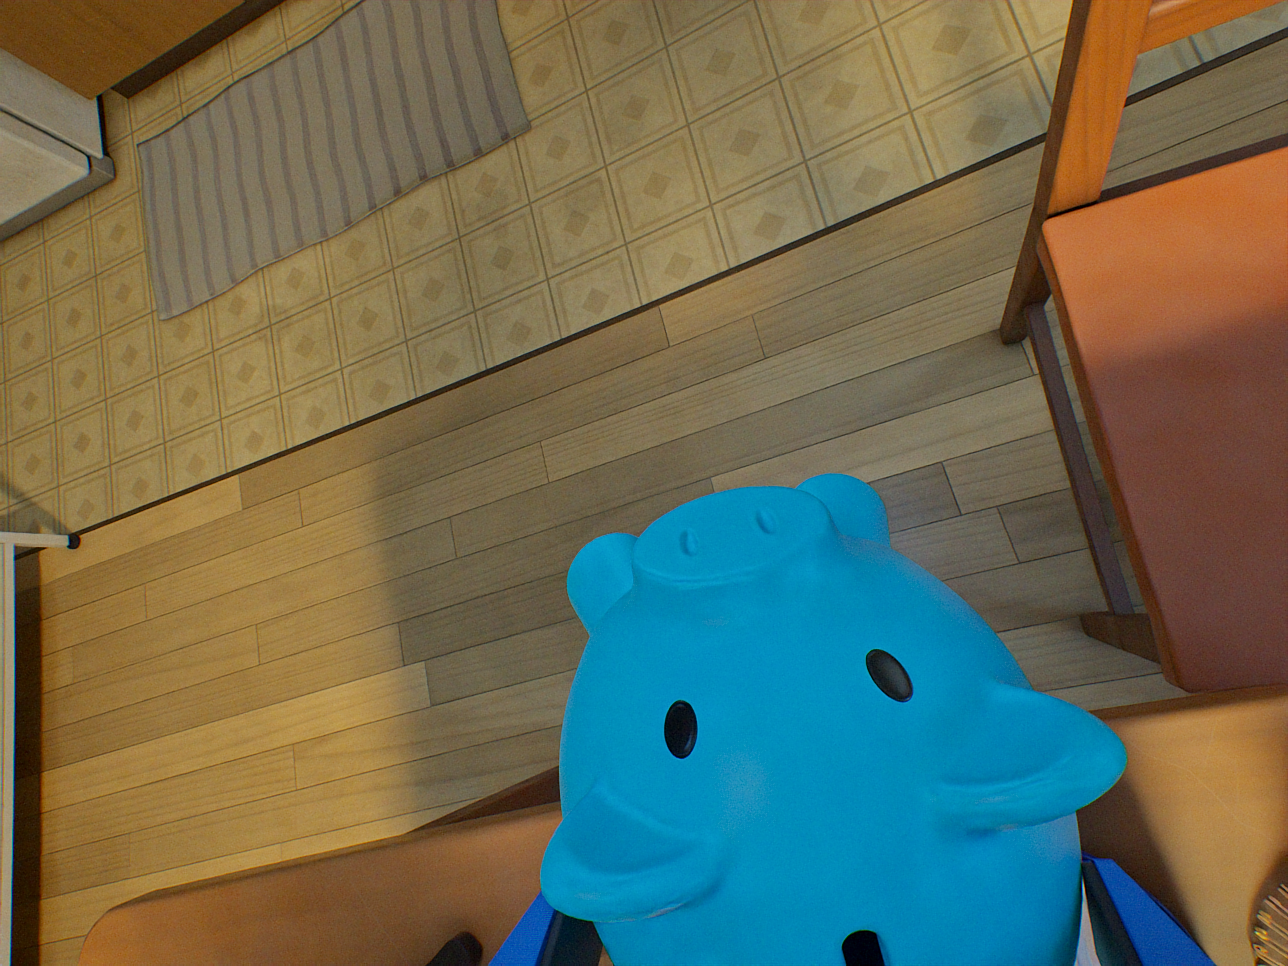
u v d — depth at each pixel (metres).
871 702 0.109
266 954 0.439
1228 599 0.519
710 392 1.138
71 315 1.747
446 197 1.398
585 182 1.287
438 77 1.441
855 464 1.040
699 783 0.109
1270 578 0.513
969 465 0.987
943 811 0.102
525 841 0.391
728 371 1.133
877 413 1.040
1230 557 0.522
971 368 1.005
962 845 0.103
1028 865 0.107
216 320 1.575
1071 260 0.587
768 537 0.124
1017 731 0.107
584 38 1.334
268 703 1.362
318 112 1.548
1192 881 0.291
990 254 1.020
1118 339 0.567
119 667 1.512
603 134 1.288
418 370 1.360
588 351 1.232
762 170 1.166
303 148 1.549
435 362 1.348
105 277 1.725
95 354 1.696
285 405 1.467
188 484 1.529
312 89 1.564
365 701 1.285
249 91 1.627
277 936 0.438
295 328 1.490
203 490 1.510
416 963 0.403
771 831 0.104
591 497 1.186
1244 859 0.287
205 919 0.459
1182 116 0.966
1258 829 0.287
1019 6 1.061
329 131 1.529
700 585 0.120
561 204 1.299
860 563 0.128
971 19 1.083
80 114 1.722
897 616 0.119
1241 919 0.285
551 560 1.195
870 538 0.160
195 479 1.524
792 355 1.099
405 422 1.352
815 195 1.126
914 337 1.039
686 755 0.111
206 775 1.386
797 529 0.124
